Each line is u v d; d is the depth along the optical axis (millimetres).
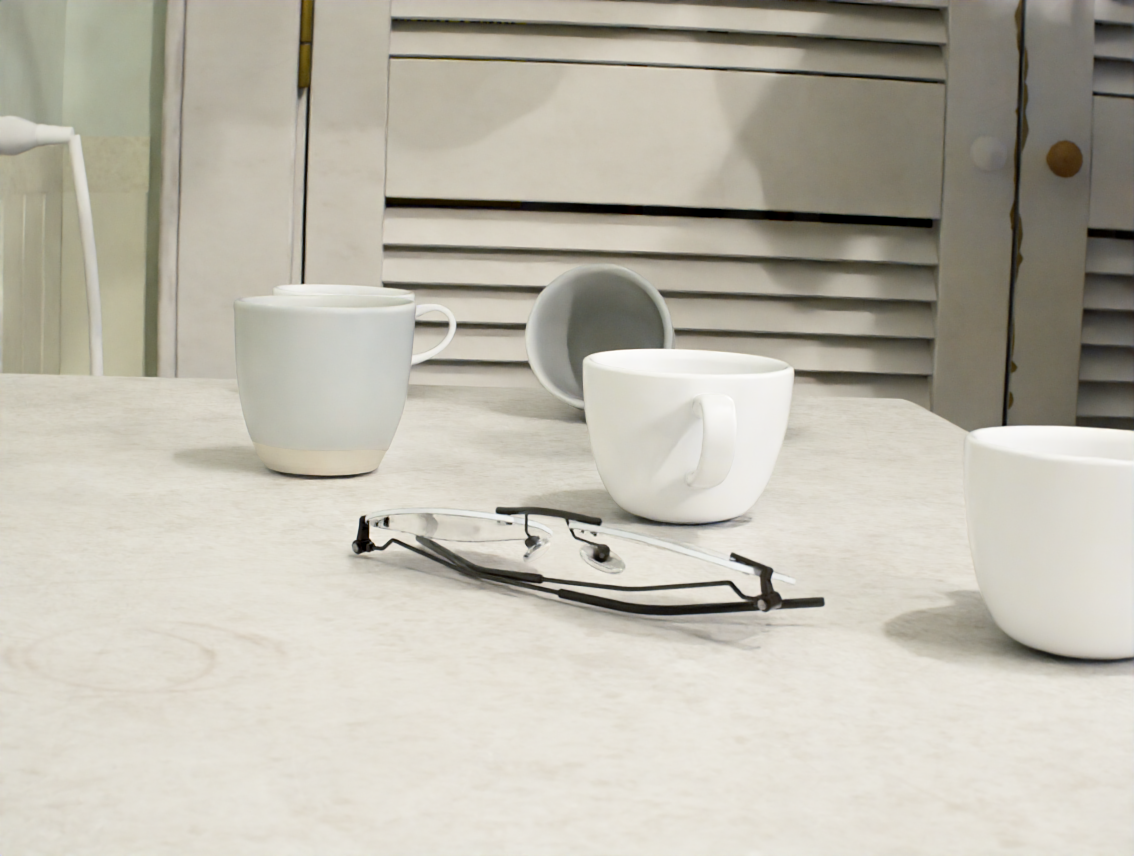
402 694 361
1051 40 1419
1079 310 1451
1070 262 1445
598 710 356
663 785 311
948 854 280
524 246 1423
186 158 1376
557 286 780
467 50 1402
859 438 759
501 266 1434
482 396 855
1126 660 403
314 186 1403
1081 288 1449
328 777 308
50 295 1366
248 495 574
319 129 1397
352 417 600
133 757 312
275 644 395
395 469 637
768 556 510
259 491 582
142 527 516
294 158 1385
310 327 590
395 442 700
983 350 1451
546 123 1407
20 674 359
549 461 668
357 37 1389
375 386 602
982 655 406
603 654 398
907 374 1458
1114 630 387
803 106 1416
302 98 1393
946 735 344
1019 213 1436
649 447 535
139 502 554
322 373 593
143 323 1408
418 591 452
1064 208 1439
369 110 1398
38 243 1321
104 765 306
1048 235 1441
